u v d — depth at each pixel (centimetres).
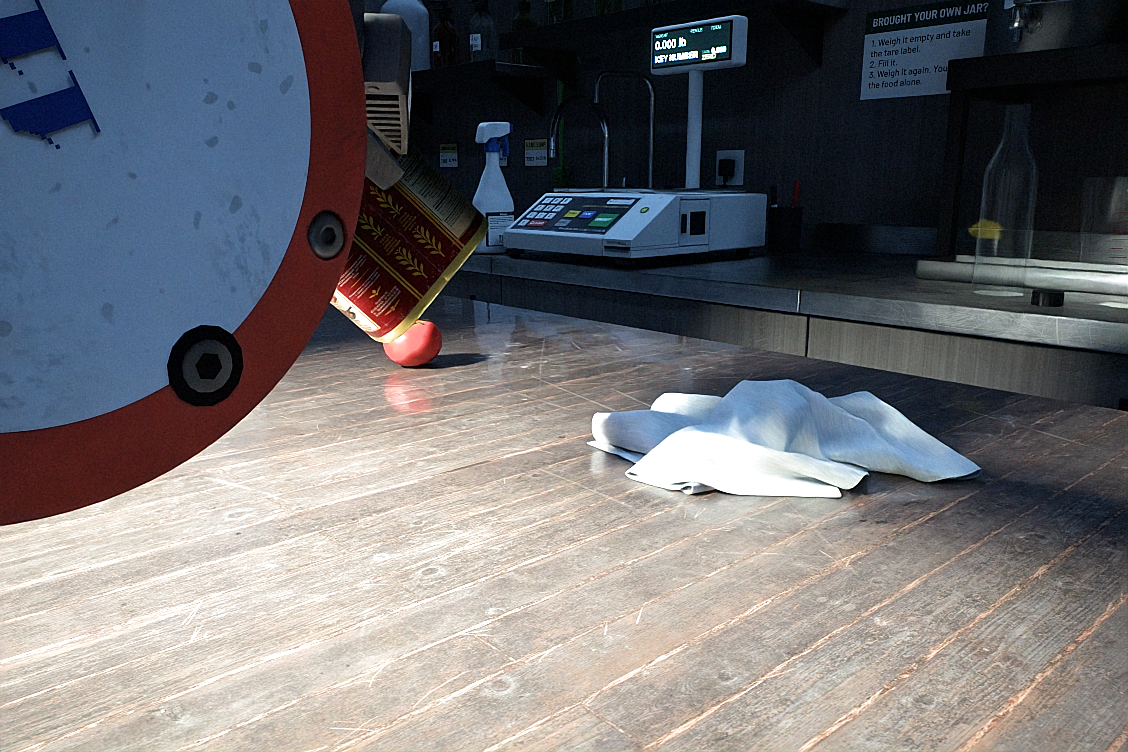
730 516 49.4
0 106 7.6
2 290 7.8
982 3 163.8
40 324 8.0
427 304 50.3
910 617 38.1
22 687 32.9
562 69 240.4
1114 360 99.9
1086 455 60.4
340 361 91.1
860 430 58.2
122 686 32.9
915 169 177.7
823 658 34.8
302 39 9.9
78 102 8.0
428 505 51.0
